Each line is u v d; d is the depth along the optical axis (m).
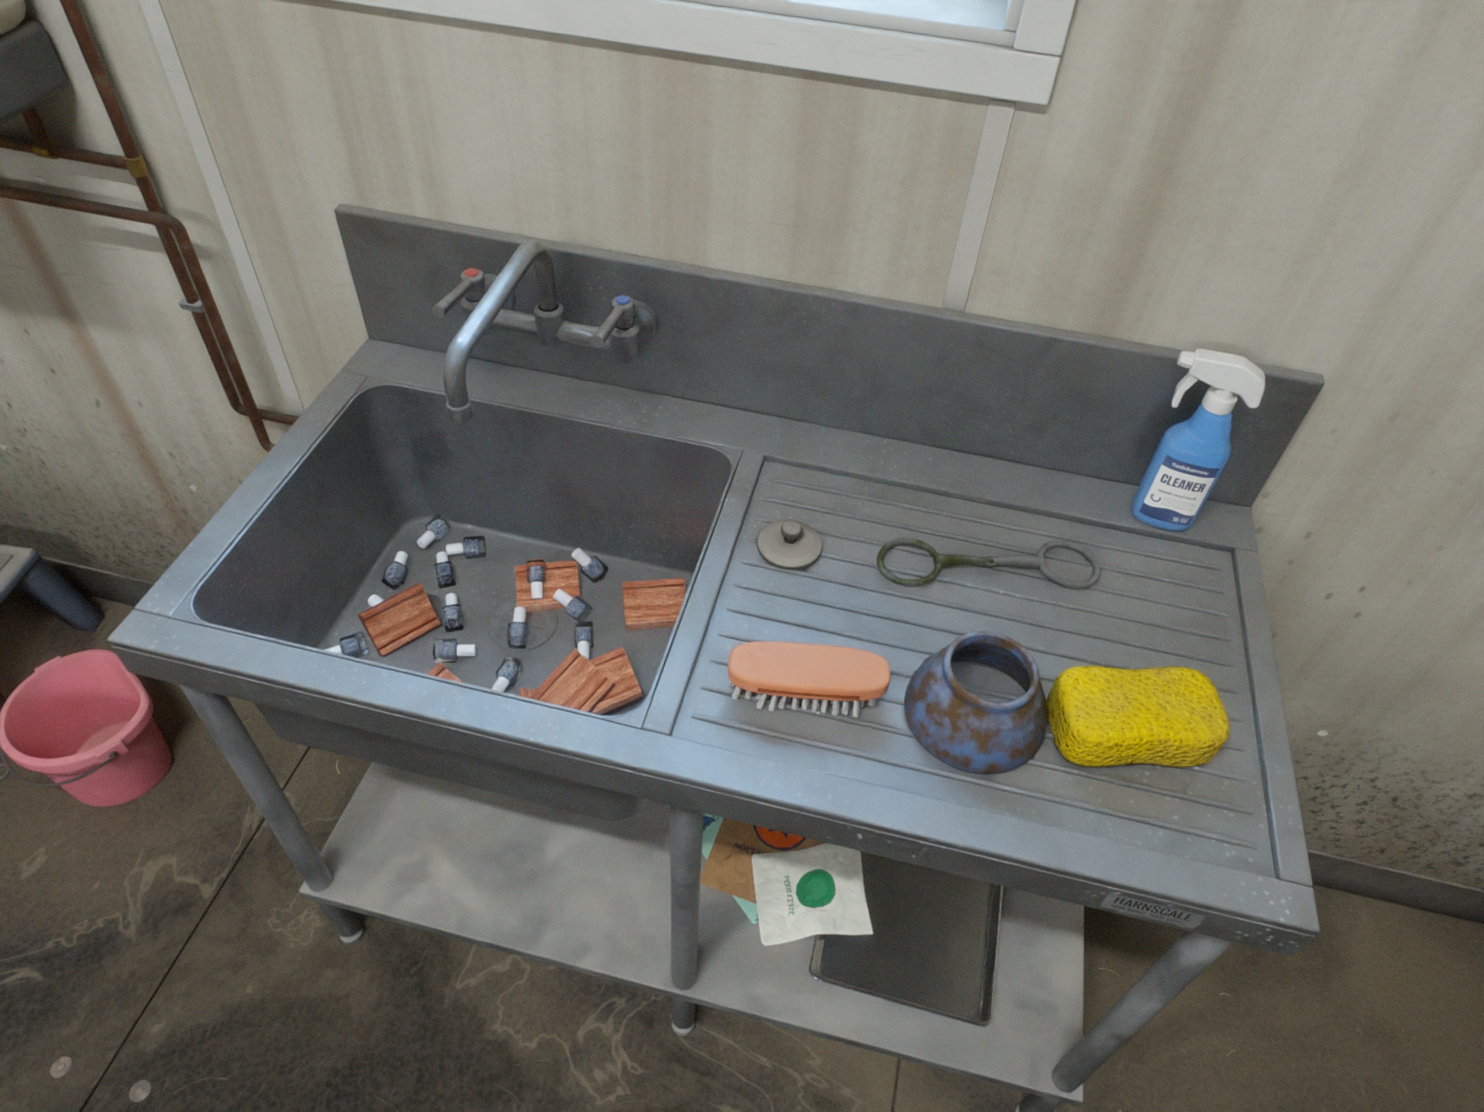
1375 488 1.250
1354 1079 1.658
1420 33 0.899
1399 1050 1.693
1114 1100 1.618
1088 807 0.986
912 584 1.164
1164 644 1.137
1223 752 1.042
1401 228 1.022
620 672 1.306
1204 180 1.034
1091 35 0.962
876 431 1.345
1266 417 1.190
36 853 1.809
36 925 1.722
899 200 1.127
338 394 1.351
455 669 1.356
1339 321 1.107
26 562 1.965
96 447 1.827
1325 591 1.388
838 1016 1.480
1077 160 1.049
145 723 1.794
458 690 1.035
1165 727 0.983
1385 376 1.141
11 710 1.783
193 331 1.549
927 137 1.069
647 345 1.332
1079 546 1.220
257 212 1.354
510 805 1.686
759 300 1.240
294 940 1.727
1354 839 1.780
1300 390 1.154
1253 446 1.223
